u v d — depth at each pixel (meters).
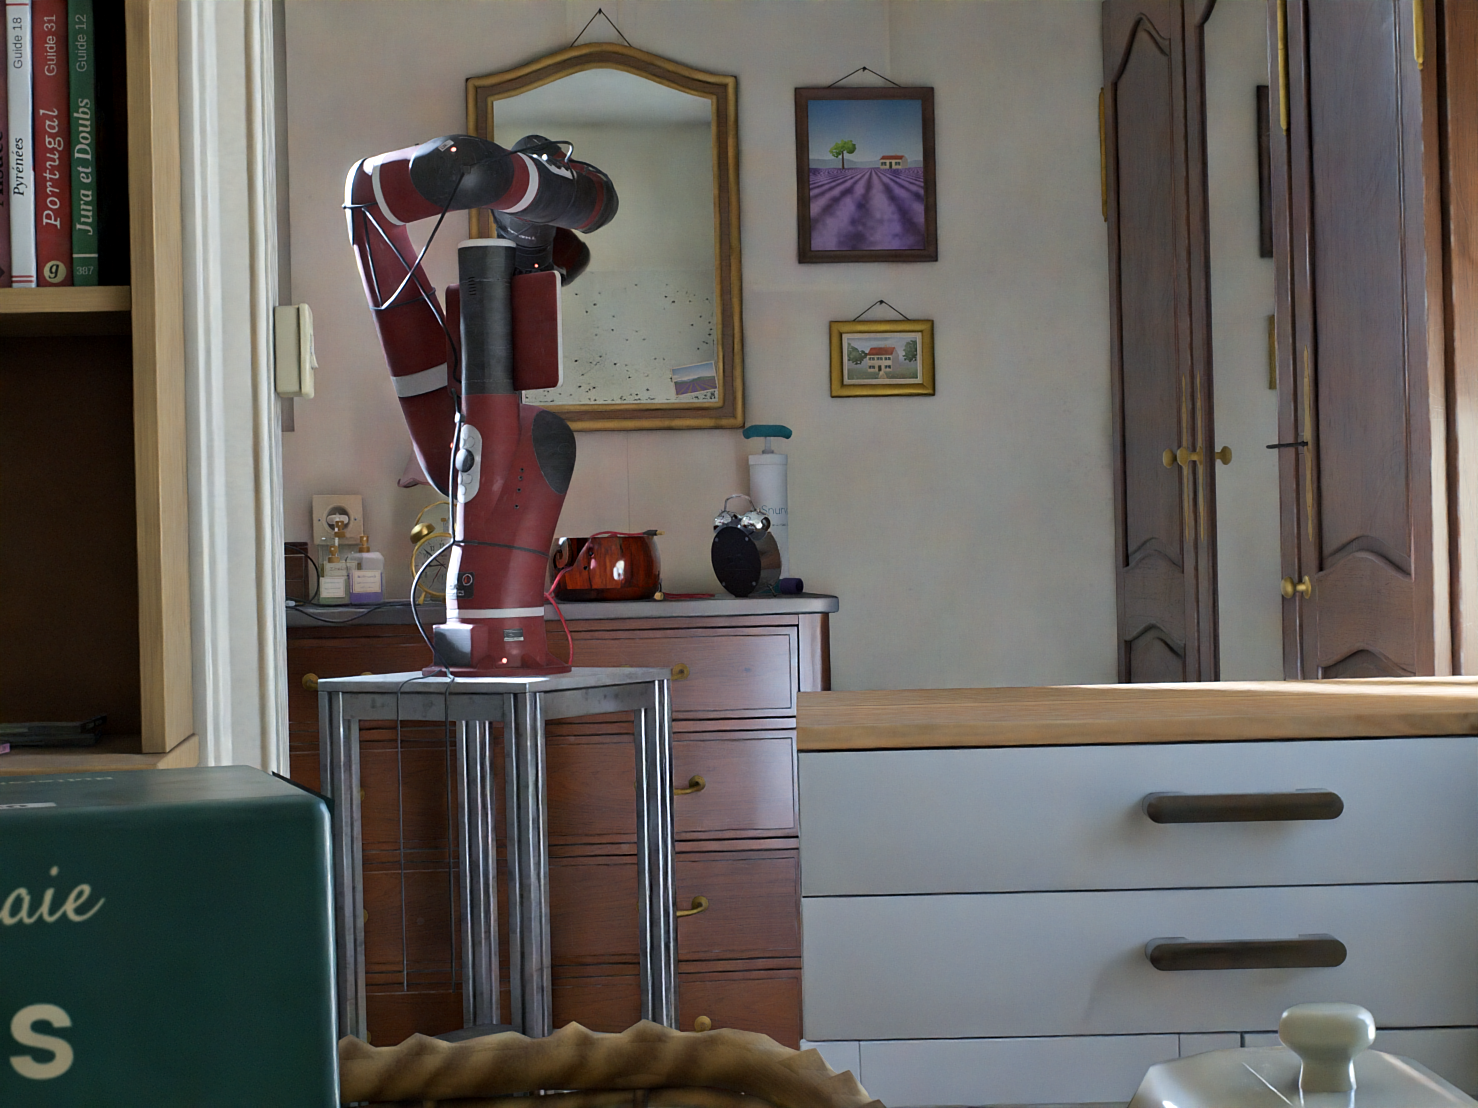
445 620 4.347
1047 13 4.959
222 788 0.377
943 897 2.485
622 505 4.884
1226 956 2.442
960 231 4.943
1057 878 2.483
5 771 2.025
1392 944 2.477
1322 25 3.683
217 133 2.389
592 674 3.955
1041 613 4.958
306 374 2.434
